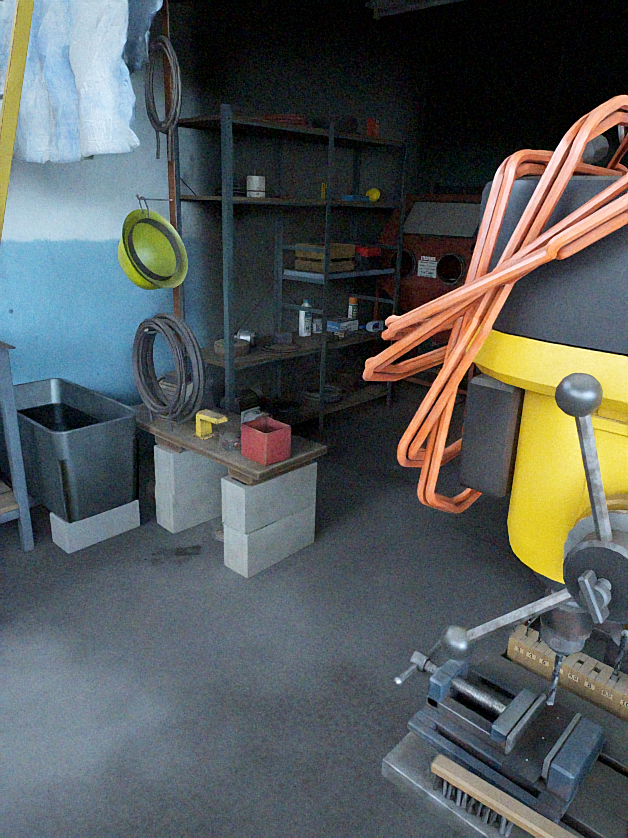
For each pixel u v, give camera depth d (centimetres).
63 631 209.4
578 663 91.4
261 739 170.0
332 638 210.3
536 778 71.6
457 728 80.6
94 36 167.3
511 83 415.4
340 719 177.5
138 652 200.9
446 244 408.9
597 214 43.8
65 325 302.2
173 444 261.2
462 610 227.1
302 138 369.3
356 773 160.8
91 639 206.1
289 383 429.7
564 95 394.9
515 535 66.2
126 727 172.4
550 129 405.1
